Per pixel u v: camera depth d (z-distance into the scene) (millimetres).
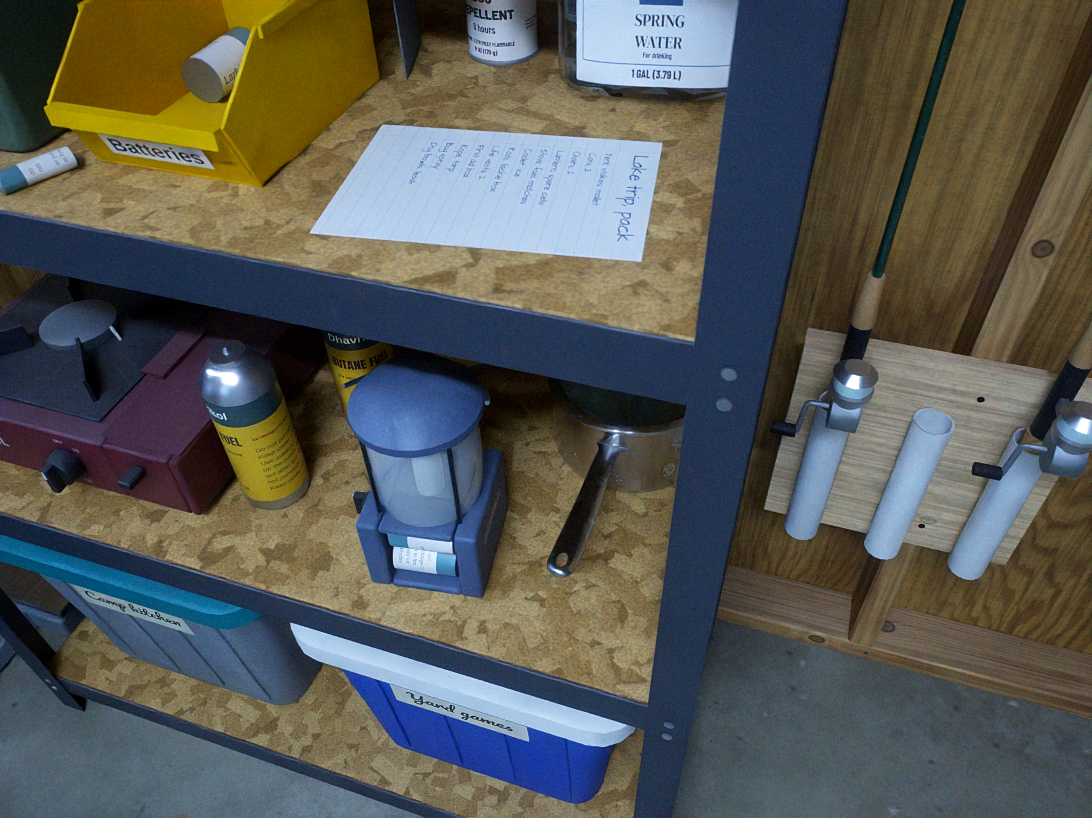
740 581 1389
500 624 775
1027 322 857
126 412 847
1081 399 870
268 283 506
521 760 1012
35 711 1300
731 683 1305
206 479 851
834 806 1174
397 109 629
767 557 1374
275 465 832
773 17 314
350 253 498
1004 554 1053
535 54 688
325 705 1190
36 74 579
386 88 654
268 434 804
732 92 338
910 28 787
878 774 1203
